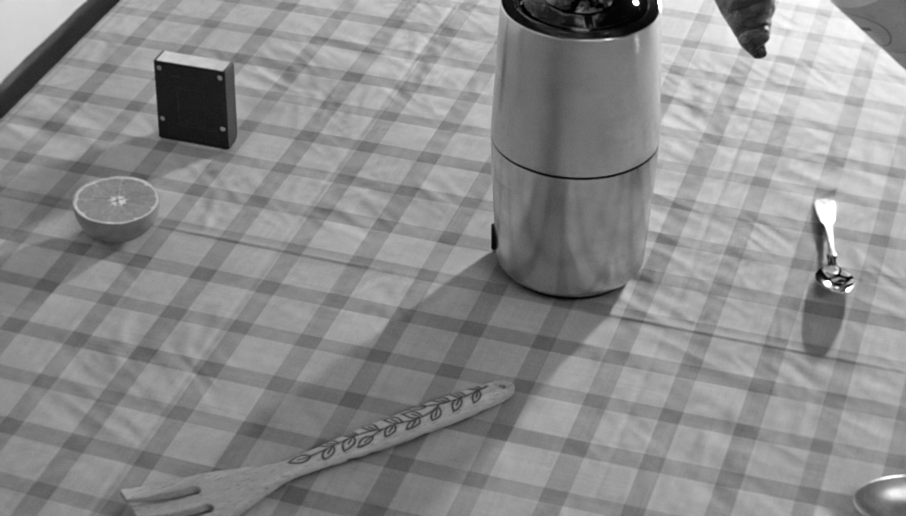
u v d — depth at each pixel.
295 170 1.763
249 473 1.417
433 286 1.621
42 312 1.587
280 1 2.027
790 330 1.575
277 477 1.414
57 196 1.727
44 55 1.997
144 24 1.987
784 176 1.762
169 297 1.606
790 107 1.862
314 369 1.531
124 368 1.529
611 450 1.454
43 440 1.456
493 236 1.627
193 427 1.472
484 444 1.459
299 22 1.990
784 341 1.563
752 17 1.771
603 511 1.400
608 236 1.569
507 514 1.397
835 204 1.726
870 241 1.679
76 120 1.833
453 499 1.410
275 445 1.456
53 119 1.834
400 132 1.817
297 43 1.954
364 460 1.444
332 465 1.433
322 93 1.874
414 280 1.628
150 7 2.017
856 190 1.745
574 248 1.569
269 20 1.993
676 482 1.425
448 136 1.812
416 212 1.710
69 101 1.861
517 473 1.433
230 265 1.643
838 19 2.009
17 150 1.789
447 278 1.631
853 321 1.585
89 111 1.846
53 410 1.485
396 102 1.861
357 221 1.698
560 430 1.473
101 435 1.462
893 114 1.854
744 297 1.612
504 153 1.556
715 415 1.488
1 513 1.389
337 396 1.504
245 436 1.464
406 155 1.785
